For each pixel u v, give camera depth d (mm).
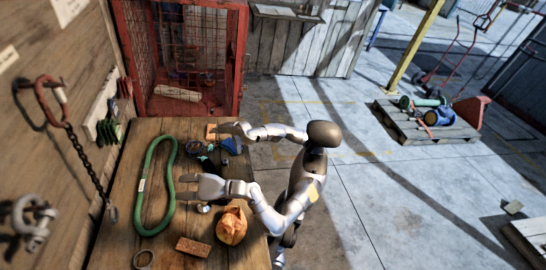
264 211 792
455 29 8110
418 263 1959
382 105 3405
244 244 946
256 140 1019
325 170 987
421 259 1988
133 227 922
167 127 1333
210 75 1972
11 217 440
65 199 671
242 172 1198
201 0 1140
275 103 3240
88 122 776
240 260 901
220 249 918
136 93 1385
